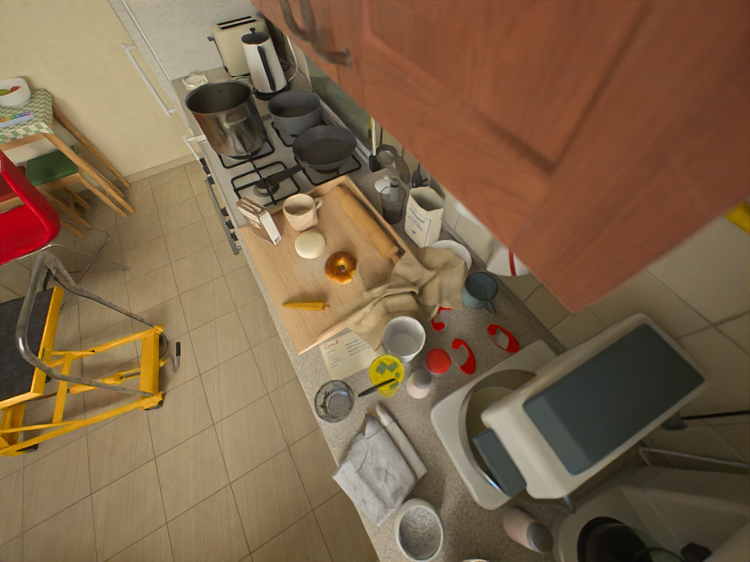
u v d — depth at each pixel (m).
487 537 0.532
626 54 0.118
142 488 1.312
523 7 0.143
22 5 1.472
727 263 0.358
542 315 0.716
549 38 0.140
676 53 0.104
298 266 0.827
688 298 0.415
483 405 0.565
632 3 0.113
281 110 1.211
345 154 1.067
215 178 1.070
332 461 1.366
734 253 0.347
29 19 1.517
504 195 0.213
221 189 1.041
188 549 1.202
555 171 0.171
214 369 1.590
